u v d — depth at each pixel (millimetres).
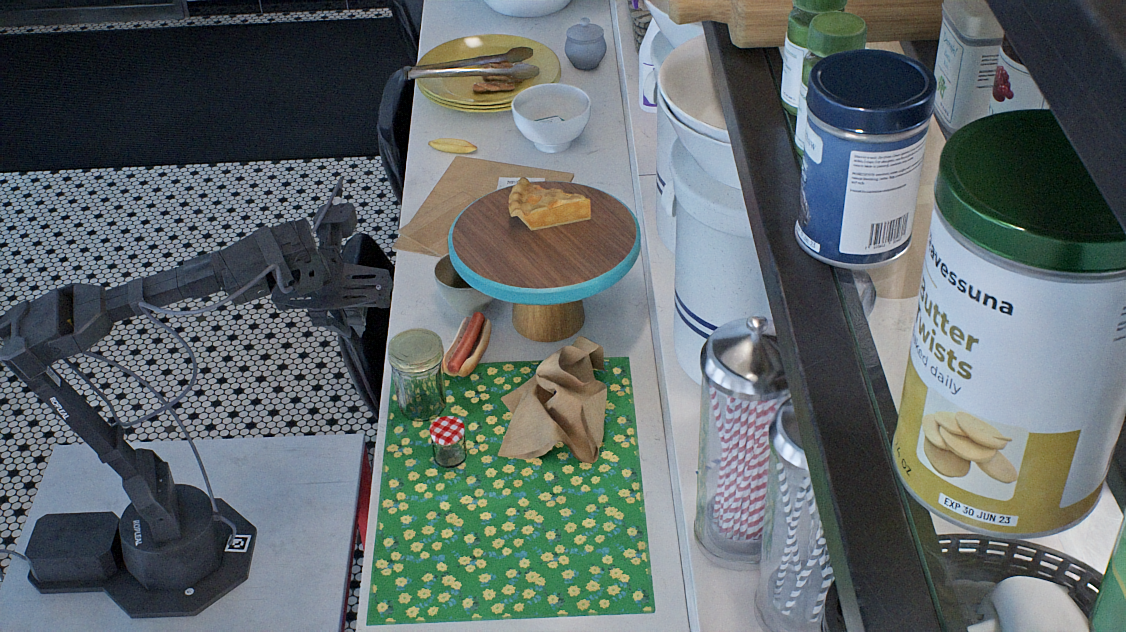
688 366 1545
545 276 1822
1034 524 738
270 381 3314
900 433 775
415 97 2523
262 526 1906
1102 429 704
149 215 3892
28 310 1596
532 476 1752
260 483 1972
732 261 1407
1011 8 440
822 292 919
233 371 3348
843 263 937
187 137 4209
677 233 1476
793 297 916
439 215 2206
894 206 909
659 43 1628
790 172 1034
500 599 1599
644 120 2006
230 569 1835
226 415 3225
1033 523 737
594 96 2503
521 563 1640
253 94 4404
